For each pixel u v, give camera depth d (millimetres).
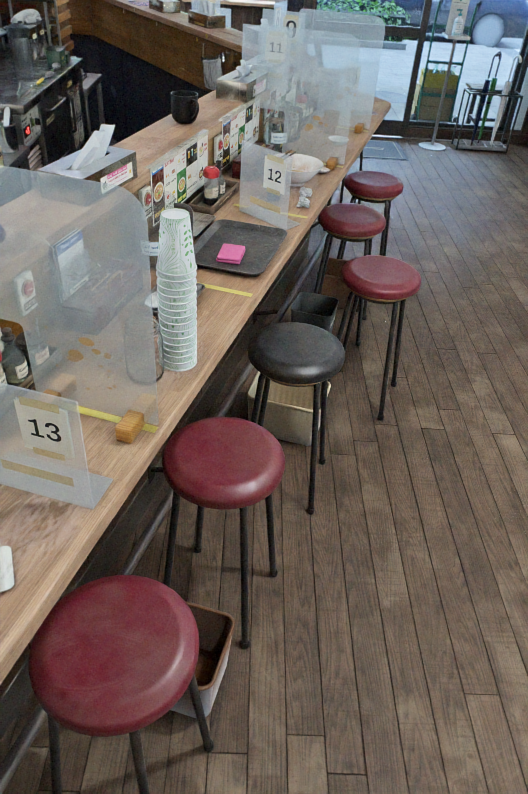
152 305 1535
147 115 4811
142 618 1194
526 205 4840
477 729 1669
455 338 3232
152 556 2049
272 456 1565
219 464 1535
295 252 3586
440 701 1723
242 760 1575
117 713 1056
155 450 1174
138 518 2150
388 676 1771
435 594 1996
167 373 1332
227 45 3512
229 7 6660
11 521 996
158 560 2038
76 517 1010
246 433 1629
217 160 2069
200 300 1585
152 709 1072
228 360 2766
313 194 2227
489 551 2145
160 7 4212
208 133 2095
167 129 2062
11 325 1324
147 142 1939
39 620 887
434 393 2845
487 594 2007
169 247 1172
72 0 5062
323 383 2163
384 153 5675
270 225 1987
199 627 1742
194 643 1171
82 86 3953
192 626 1197
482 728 1672
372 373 2942
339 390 2822
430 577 2046
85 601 1214
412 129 6113
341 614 1919
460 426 2669
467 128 6160
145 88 4703
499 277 3822
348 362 3003
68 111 3688
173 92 2101
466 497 2341
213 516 2198
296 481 2356
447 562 2098
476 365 3045
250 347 1972
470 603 1977
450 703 1720
